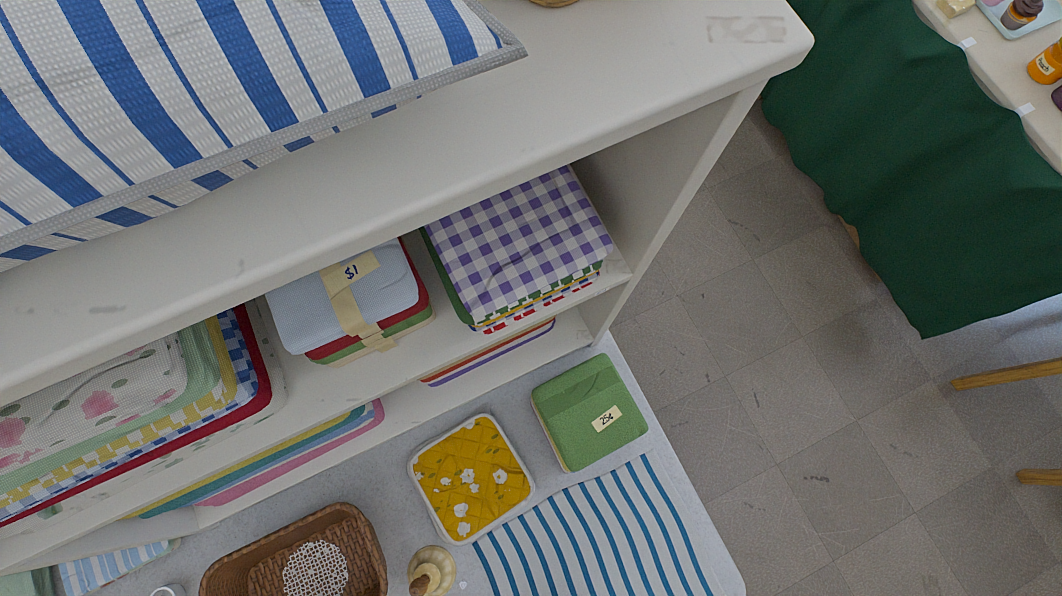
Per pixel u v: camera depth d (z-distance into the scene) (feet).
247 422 1.802
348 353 1.827
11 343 0.753
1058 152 3.820
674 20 0.932
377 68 0.646
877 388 5.730
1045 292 4.301
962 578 5.190
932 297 5.303
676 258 6.147
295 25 0.600
